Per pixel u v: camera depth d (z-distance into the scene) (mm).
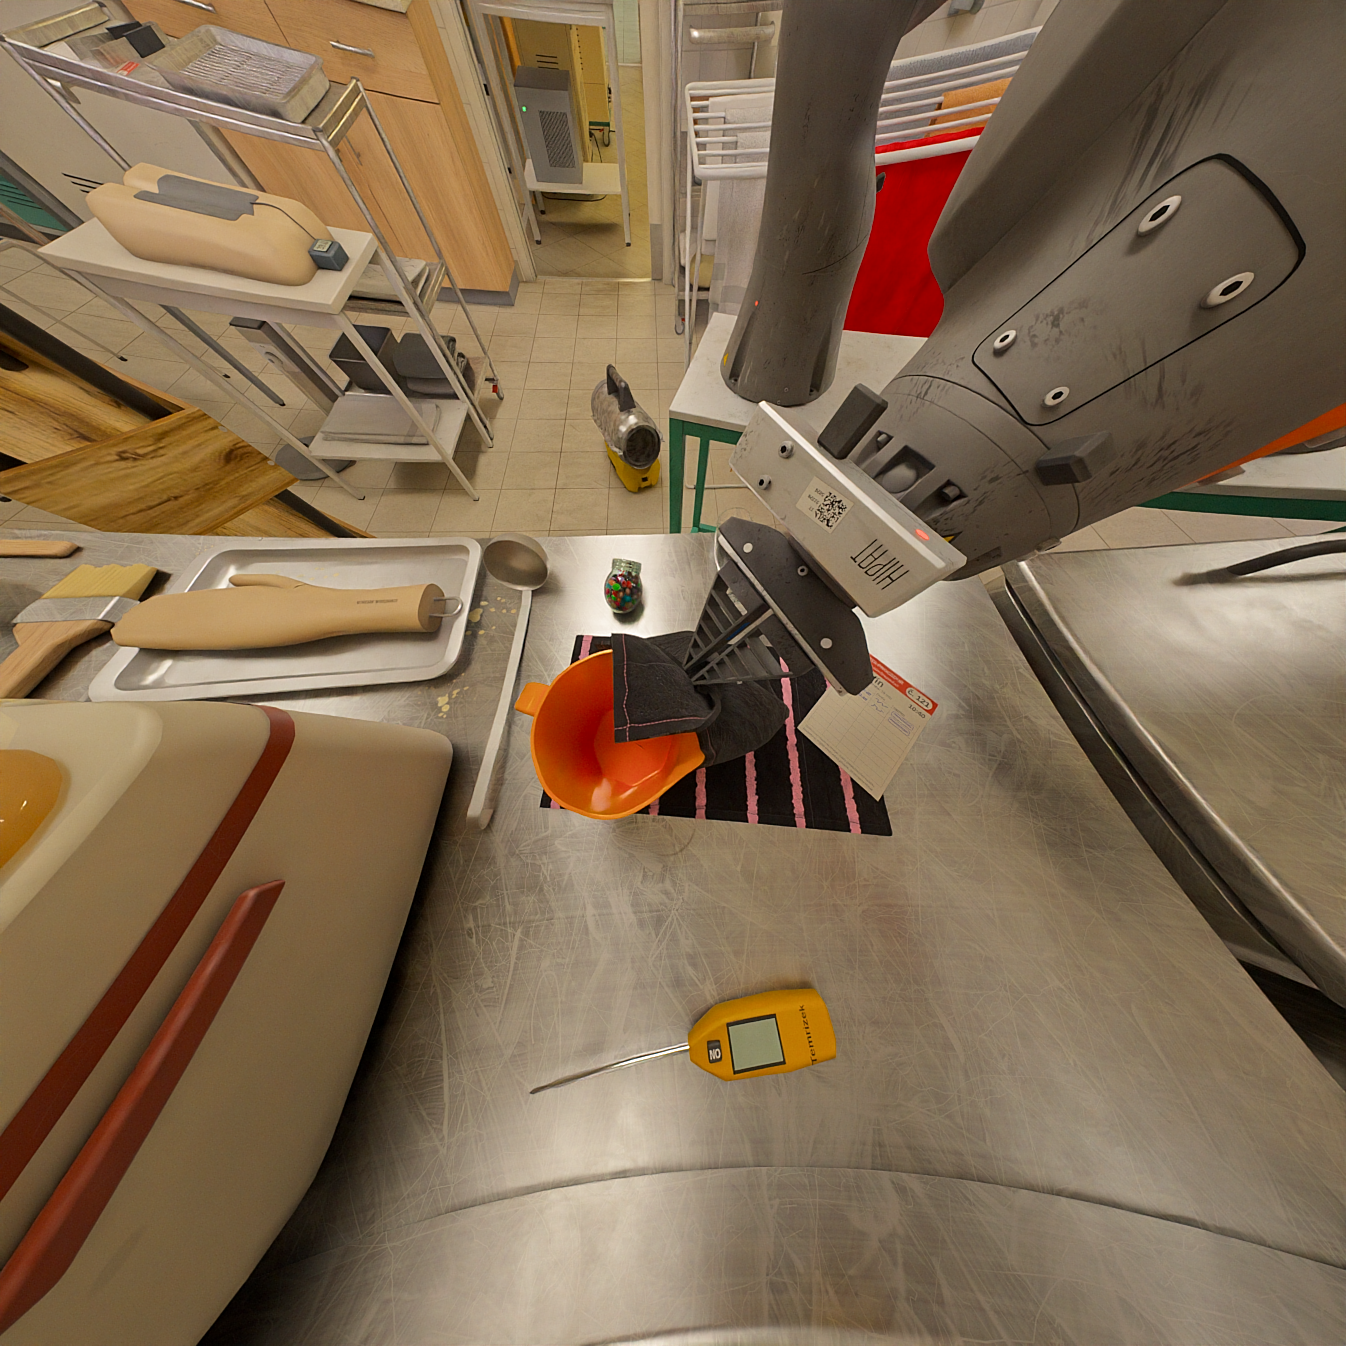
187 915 174
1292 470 537
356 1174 259
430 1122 265
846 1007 285
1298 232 90
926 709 385
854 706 383
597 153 3670
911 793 350
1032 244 113
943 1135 265
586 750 333
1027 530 126
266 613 391
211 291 1052
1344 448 550
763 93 1057
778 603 189
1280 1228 265
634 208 3211
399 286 1315
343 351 1700
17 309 2155
